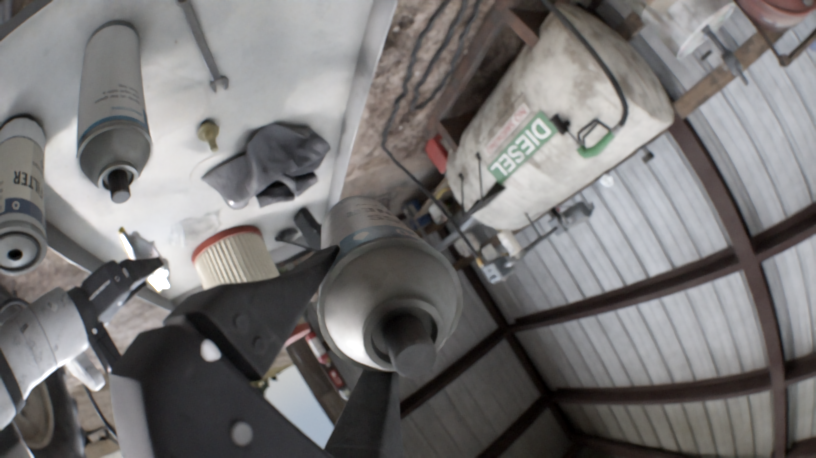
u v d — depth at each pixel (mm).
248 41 314
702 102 1582
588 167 1759
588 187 2910
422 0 1357
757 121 1369
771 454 1420
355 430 123
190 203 510
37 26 92
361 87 484
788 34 797
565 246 3451
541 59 1519
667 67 1816
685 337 2495
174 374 52
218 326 71
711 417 2341
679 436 2777
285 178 540
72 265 1264
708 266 2085
